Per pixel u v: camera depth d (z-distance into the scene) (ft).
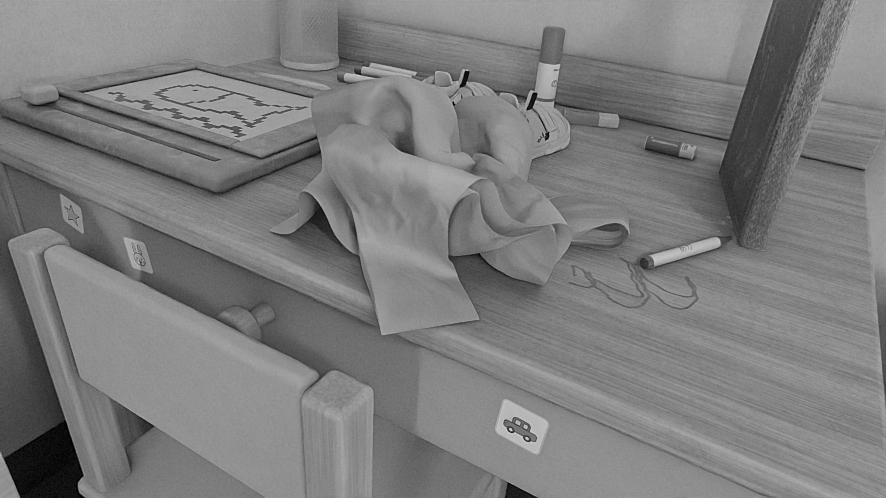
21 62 2.126
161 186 1.554
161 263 1.656
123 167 1.642
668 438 0.943
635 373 1.033
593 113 2.272
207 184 1.520
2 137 1.772
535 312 1.172
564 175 1.808
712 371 1.051
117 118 1.817
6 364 2.409
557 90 2.454
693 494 1.049
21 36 2.102
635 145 2.097
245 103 2.029
